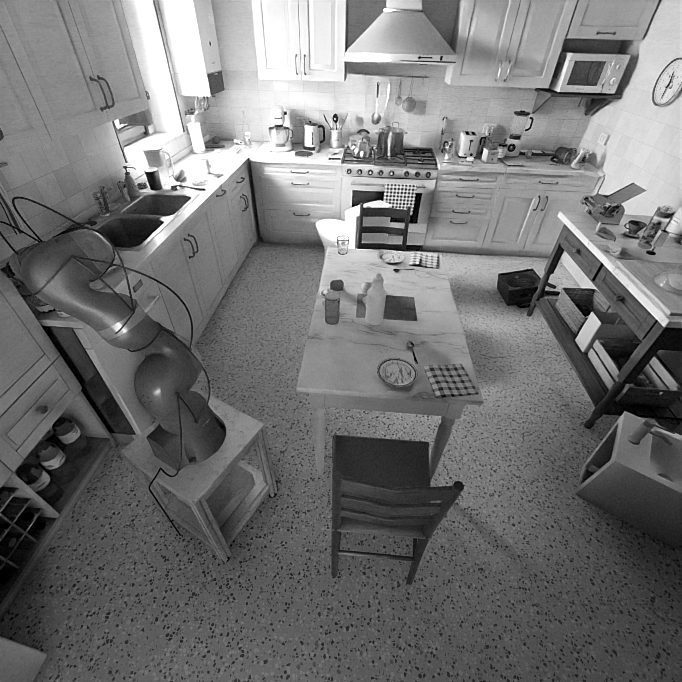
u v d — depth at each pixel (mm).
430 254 2249
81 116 1738
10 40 1376
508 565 1634
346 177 3440
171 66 3064
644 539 1729
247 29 3251
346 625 1458
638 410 2107
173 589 1540
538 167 3290
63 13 1601
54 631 1426
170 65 3048
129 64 2063
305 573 1594
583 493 1850
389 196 3457
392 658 1384
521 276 3267
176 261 2234
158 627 1442
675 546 1690
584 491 1835
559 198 3414
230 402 2310
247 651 1392
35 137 1506
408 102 3434
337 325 1694
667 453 1718
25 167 1821
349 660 1378
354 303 1832
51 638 1410
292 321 2958
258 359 2613
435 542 1701
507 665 1375
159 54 2952
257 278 3451
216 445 1370
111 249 1010
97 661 1362
